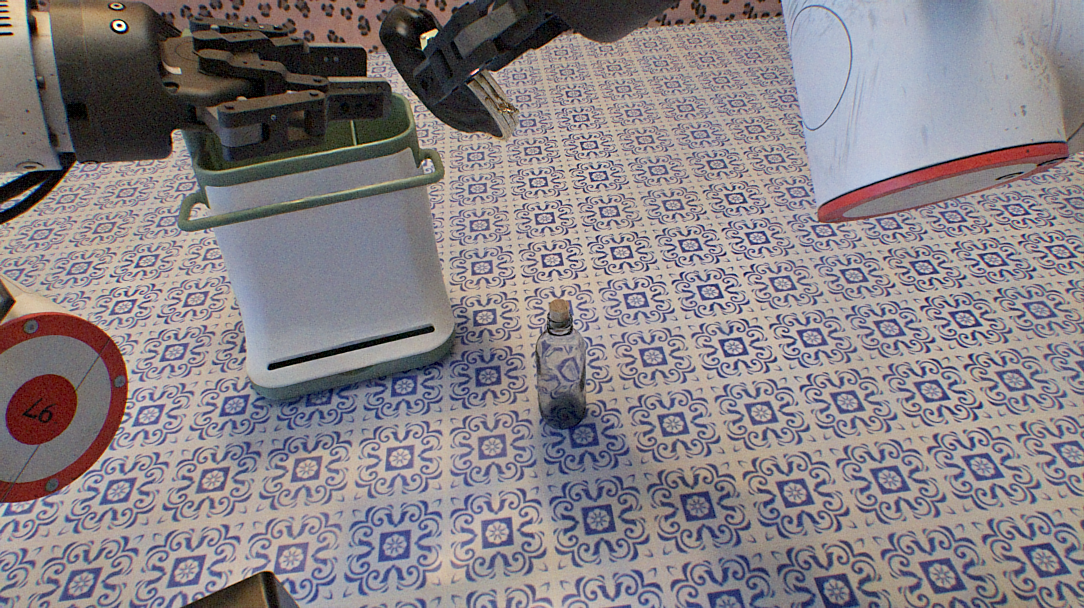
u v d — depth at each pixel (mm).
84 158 367
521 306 684
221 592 382
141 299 717
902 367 603
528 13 346
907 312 653
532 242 760
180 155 941
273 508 526
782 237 747
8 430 298
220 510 527
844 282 689
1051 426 550
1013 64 209
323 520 517
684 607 457
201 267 753
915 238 736
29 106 333
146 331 680
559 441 561
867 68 222
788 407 576
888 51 217
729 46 1128
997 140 207
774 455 542
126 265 762
